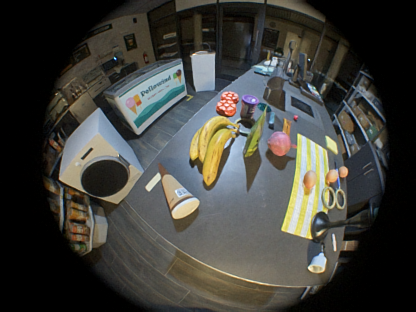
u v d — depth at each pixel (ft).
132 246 2.363
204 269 2.217
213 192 0.858
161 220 0.712
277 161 1.008
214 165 0.805
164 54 8.136
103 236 2.106
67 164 1.134
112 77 5.471
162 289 1.539
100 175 2.025
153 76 3.959
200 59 5.534
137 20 4.297
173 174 0.936
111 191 2.572
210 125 0.949
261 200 0.811
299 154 1.041
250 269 0.496
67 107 3.008
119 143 3.003
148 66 4.887
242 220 0.730
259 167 0.976
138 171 3.426
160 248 2.525
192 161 1.010
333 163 0.968
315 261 0.361
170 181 0.766
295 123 1.344
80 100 3.747
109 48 4.311
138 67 8.558
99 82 4.608
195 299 1.433
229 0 2.870
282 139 0.872
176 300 1.311
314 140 1.178
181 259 2.382
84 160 1.537
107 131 2.330
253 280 0.431
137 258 2.126
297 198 0.783
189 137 1.165
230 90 1.761
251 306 1.130
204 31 5.687
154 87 4.361
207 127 0.935
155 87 4.413
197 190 0.865
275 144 0.913
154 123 5.589
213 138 0.851
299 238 0.584
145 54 7.903
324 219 0.566
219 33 5.516
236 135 1.182
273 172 0.945
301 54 1.580
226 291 1.679
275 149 0.929
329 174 0.788
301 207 0.732
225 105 1.346
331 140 1.155
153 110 5.028
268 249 0.578
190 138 1.157
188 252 0.586
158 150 4.674
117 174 2.554
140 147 4.767
